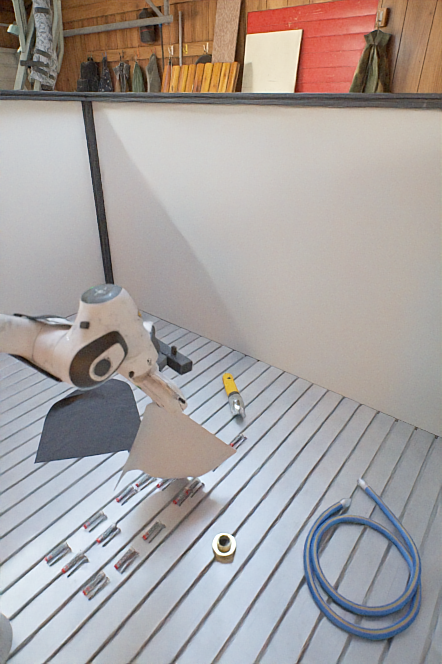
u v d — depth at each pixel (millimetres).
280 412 1311
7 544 909
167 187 1527
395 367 1229
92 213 1799
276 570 879
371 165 1054
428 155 967
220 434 1220
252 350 1576
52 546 906
